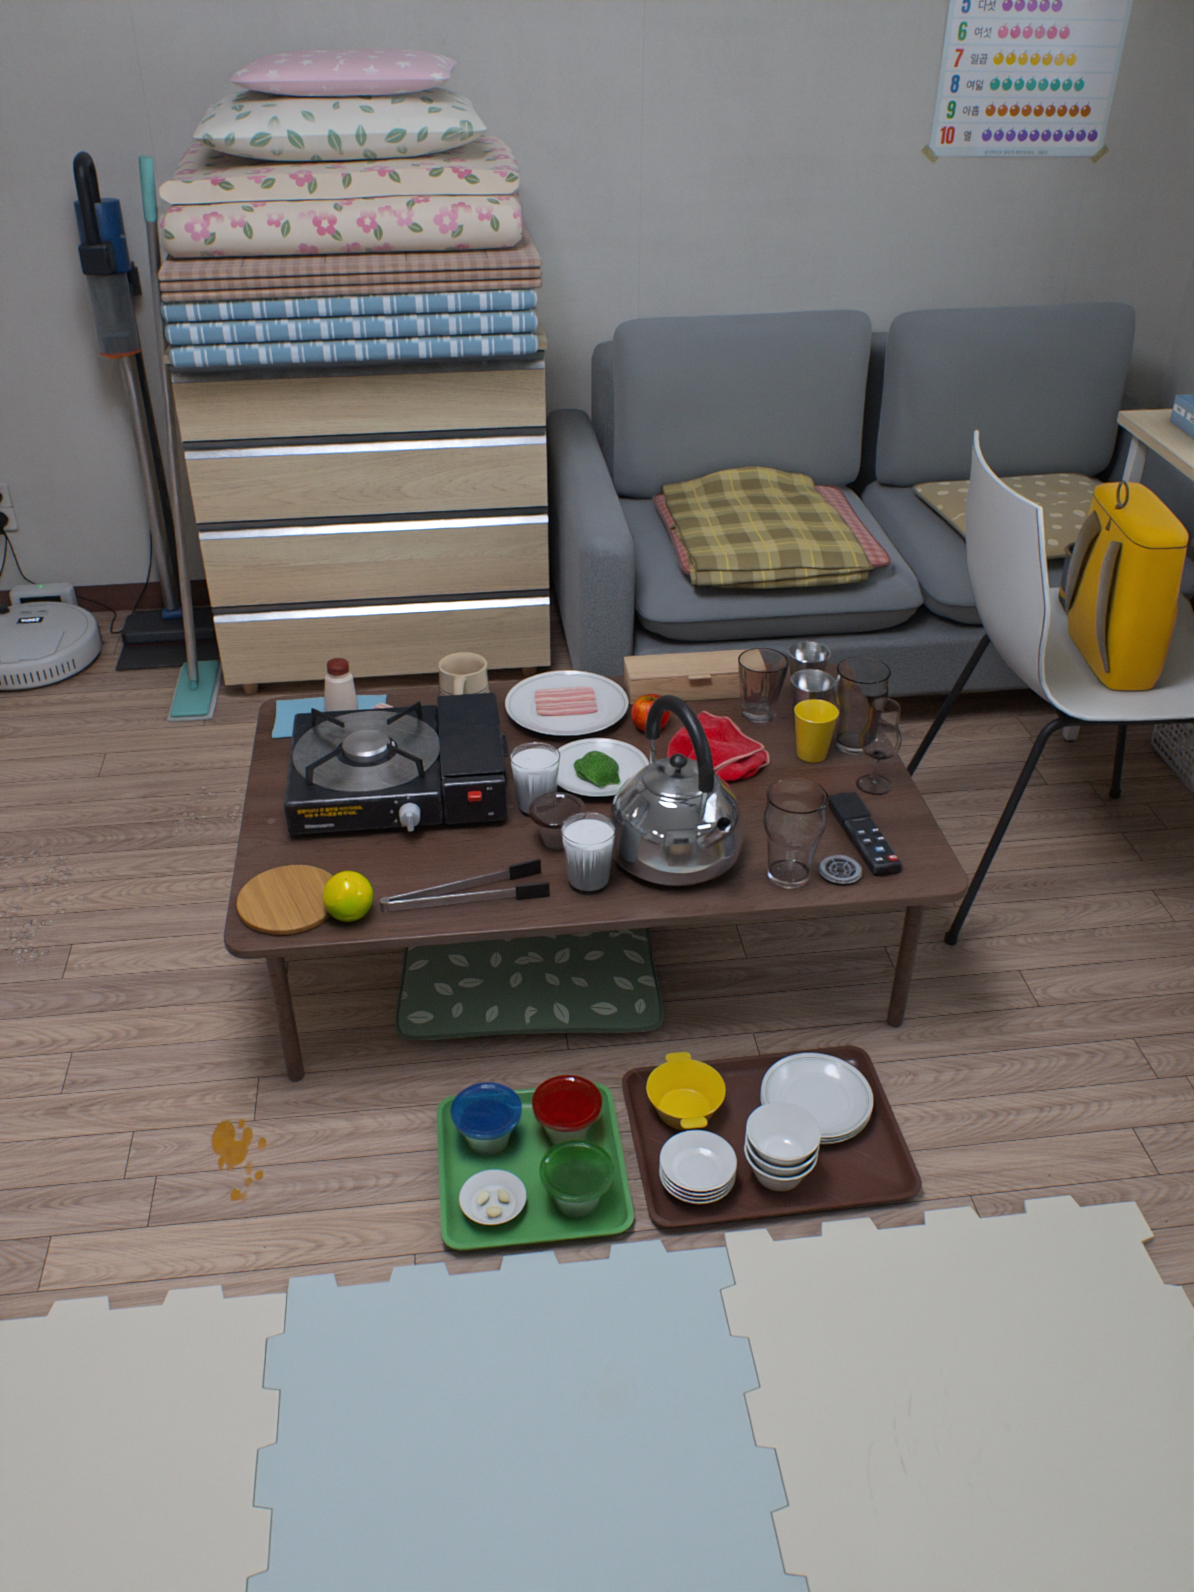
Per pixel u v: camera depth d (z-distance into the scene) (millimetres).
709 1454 1595
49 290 2962
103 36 2698
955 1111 2051
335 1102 2063
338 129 2426
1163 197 3150
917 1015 2222
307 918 1899
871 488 3203
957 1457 1591
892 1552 1500
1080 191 3119
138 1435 1611
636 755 2240
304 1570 1483
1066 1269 1807
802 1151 1912
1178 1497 1550
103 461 3196
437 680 3129
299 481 2757
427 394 2687
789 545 2709
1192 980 2292
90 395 3104
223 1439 1608
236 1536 1513
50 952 2345
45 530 3275
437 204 2444
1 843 2605
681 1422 1628
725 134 2954
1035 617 2036
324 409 2678
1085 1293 1776
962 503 2954
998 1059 2140
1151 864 2559
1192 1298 1780
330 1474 1573
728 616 2725
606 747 2265
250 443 2697
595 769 2210
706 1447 1602
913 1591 1465
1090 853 2588
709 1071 2056
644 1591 1466
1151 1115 2044
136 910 2440
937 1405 1646
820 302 3194
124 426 3155
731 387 2934
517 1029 2156
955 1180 1943
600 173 2968
